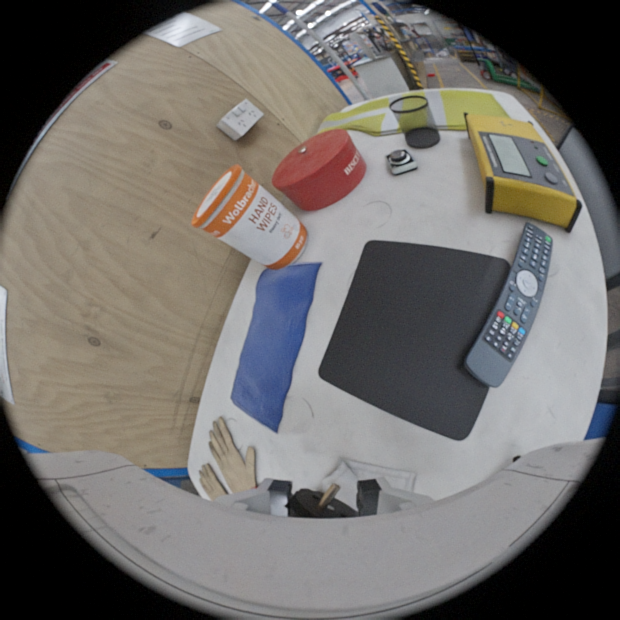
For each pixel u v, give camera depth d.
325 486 0.192
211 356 0.498
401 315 0.229
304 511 0.054
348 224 0.327
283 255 0.350
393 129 0.326
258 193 0.271
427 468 0.148
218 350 0.452
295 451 0.252
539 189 0.089
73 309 0.205
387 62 0.893
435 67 1.273
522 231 0.145
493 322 0.143
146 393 0.363
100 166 0.168
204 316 0.463
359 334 0.255
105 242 0.241
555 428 0.063
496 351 0.134
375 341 0.239
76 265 0.197
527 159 0.093
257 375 0.339
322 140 0.323
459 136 0.223
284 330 0.330
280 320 0.345
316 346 0.291
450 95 0.229
